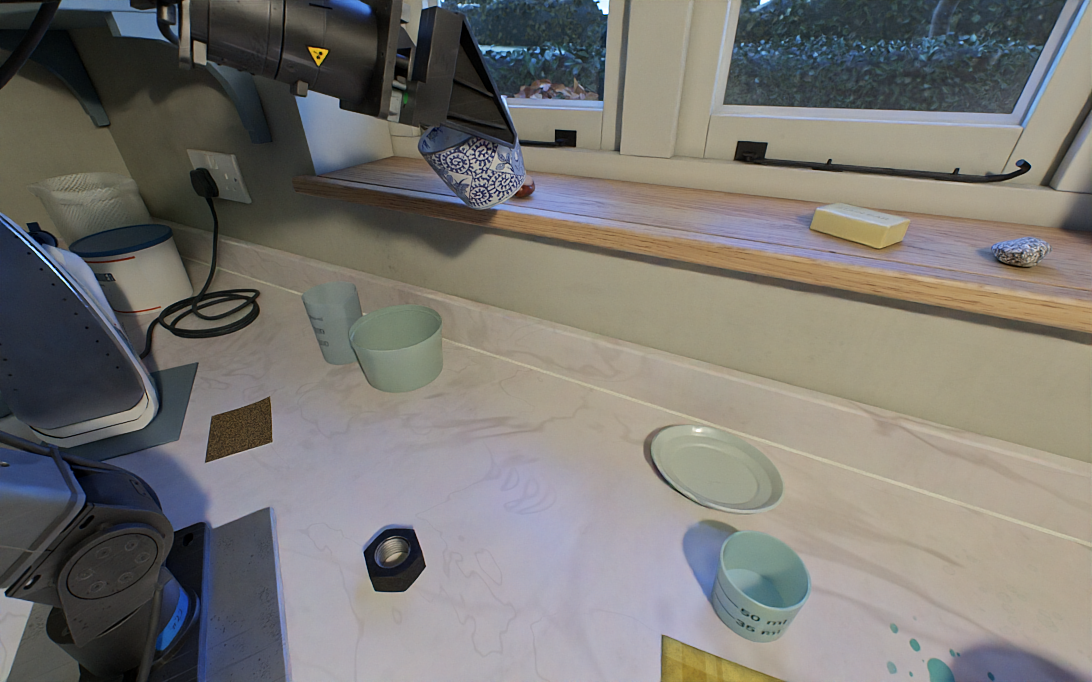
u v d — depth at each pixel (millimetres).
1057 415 403
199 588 378
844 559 411
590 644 357
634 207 554
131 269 780
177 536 419
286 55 277
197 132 835
